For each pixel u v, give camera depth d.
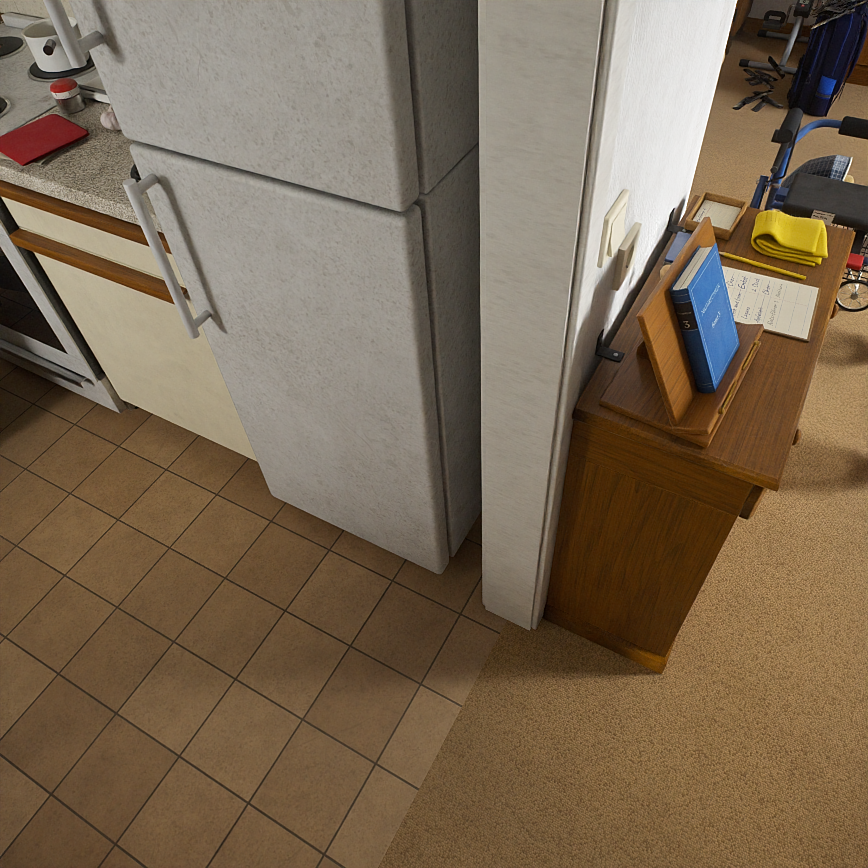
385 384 1.284
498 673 1.650
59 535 1.970
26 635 1.780
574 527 1.385
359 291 1.132
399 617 1.754
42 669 1.720
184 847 1.453
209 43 0.923
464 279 1.232
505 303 0.976
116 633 1.770
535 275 0.913
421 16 0.835
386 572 1.837
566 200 0.811
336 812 1.480
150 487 2.060
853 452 1.994
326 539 1.911
